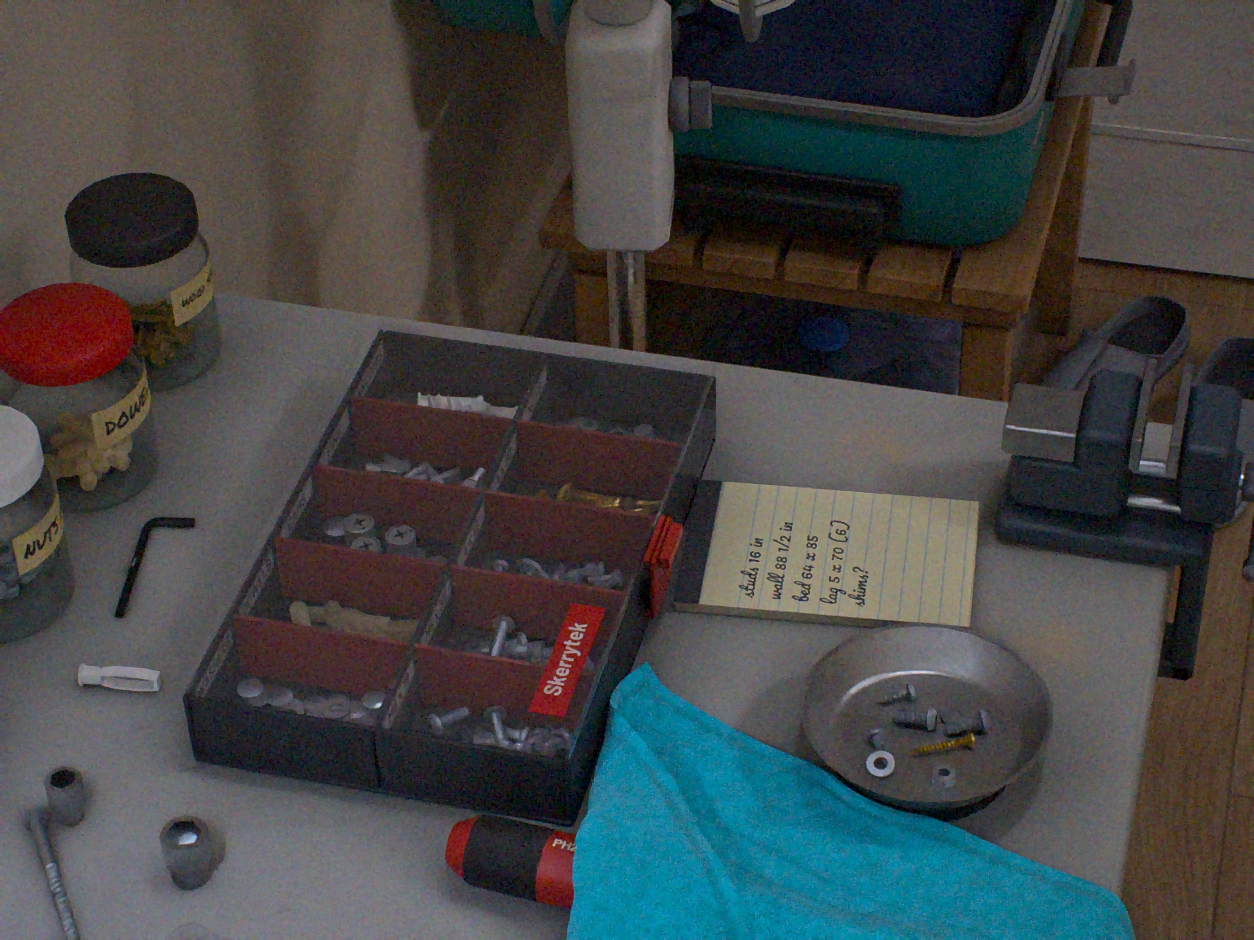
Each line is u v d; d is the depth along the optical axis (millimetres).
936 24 2067
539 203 2532
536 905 1165
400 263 2144
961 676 1242
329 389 1438
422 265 2202
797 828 1190
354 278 2040
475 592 1275
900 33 2067
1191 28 2545
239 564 1336
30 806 1217
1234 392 1299
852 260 2021
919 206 1998
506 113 2379
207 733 1218
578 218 1712
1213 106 2592
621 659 1244
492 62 2314
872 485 1367
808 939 1123
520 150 2441
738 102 1977
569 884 1142
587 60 1629
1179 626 1354
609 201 1694
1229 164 2627
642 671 1256
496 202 2389
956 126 1938
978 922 1146
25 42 1452
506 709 1239
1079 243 2624
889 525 1334
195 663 1283
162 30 1626
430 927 1157
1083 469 1292
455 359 1405
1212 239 2686
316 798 1215
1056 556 1323
